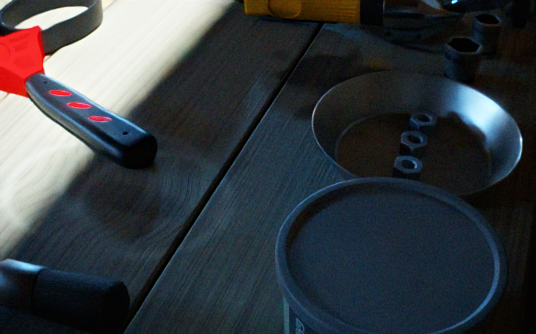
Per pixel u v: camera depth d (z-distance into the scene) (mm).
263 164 534
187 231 486
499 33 643
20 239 471
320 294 328
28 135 562
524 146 552
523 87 620
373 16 663
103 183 517
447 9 646
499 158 506
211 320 421
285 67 640
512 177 523
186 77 627
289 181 519
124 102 597
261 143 553
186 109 589
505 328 414
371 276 337
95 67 642
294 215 366
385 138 537
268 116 581
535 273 571
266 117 580
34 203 499
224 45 671
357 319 317
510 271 450
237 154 551
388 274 337
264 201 502
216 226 483
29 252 462
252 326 418
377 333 310
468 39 612
